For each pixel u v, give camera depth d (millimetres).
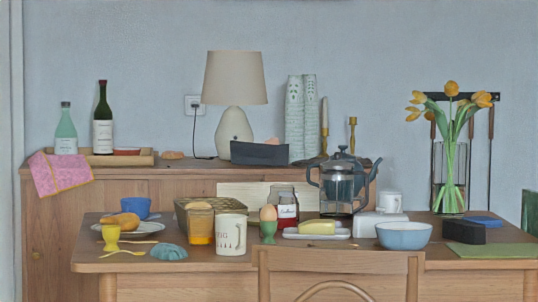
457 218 4150
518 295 3553
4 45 5344
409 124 5586
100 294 3427
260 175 5098
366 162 5190
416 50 5547
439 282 3524
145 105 5453
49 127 5422
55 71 5395
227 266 3395
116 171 5029
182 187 5109
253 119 5510
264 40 5472
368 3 5499
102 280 3416
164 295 3446
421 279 3517
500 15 5567
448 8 5539
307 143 5342
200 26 5435
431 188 5591
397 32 5528
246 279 3465
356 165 4091
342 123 5554
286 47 5486
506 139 5641
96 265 3357
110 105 5437
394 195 3974
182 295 3452
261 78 5295
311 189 4314
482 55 5581
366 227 3774
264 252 3047
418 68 5558
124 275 3428
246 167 5124
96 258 3420
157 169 5046
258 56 5285
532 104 5633
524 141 5651
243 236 3434
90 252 3501
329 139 5557
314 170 5113
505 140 5641
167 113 5468
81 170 5008
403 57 5545
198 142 5498
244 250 3492
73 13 5372
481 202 5666
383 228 3491
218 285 3459
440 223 4049
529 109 5635
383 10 5510
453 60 5570
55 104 5412
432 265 3454
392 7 5512
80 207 5061
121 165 5095
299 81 5236
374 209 5166
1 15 5328
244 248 3491
